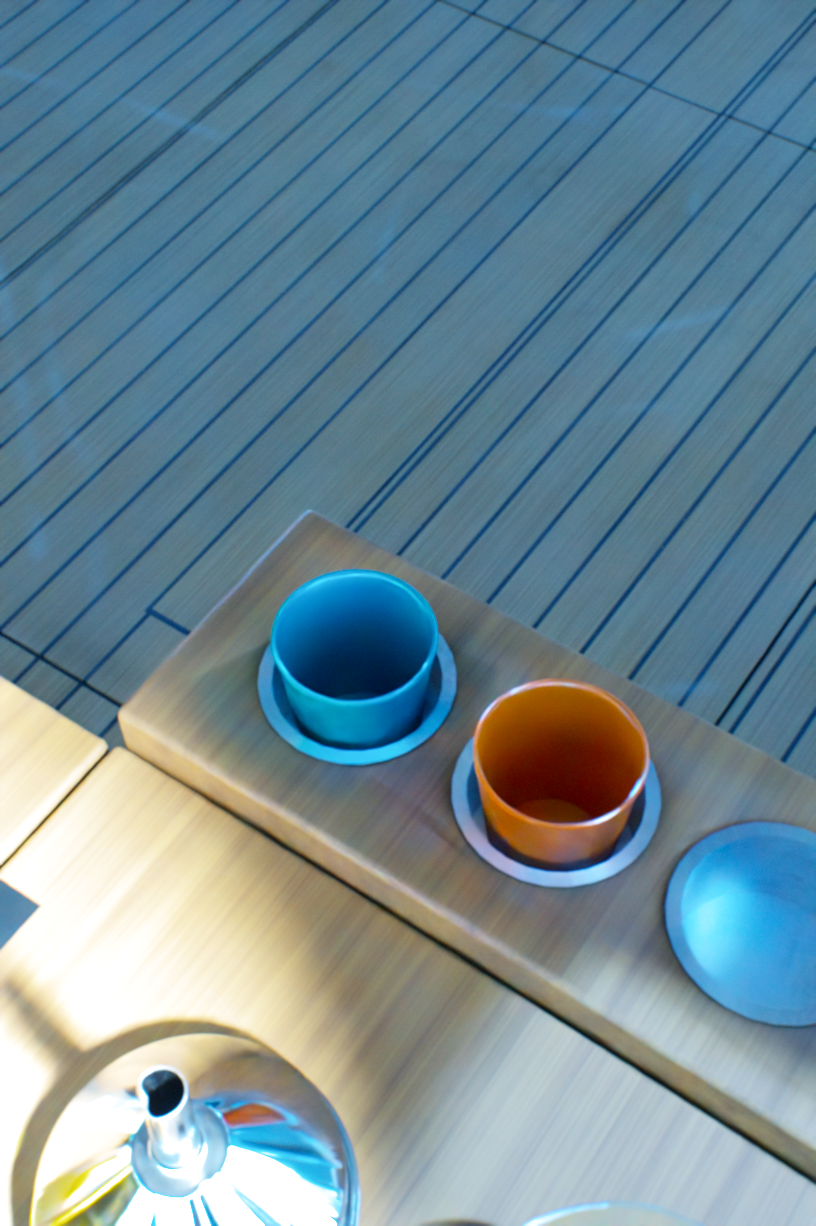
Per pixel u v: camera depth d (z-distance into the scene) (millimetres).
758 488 1875
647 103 2258
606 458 1902
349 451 1910
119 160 2201
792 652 1748
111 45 2337
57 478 1891
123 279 2074
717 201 2147
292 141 2221
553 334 2015
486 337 2012
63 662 1748
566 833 739
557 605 1785
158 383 1974
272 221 2133
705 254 2092
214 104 2265
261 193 2163
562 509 1860
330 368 1986
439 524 1849
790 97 2262
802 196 2150
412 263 2087
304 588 807
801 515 1853
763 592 1793
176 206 2150
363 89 2281
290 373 1982
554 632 1765
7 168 2192
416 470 1894
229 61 2317
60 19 2370
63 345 2010
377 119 2245
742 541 1832
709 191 2158
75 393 1965
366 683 875
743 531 1840
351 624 840
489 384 1969
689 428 1927
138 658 1750
